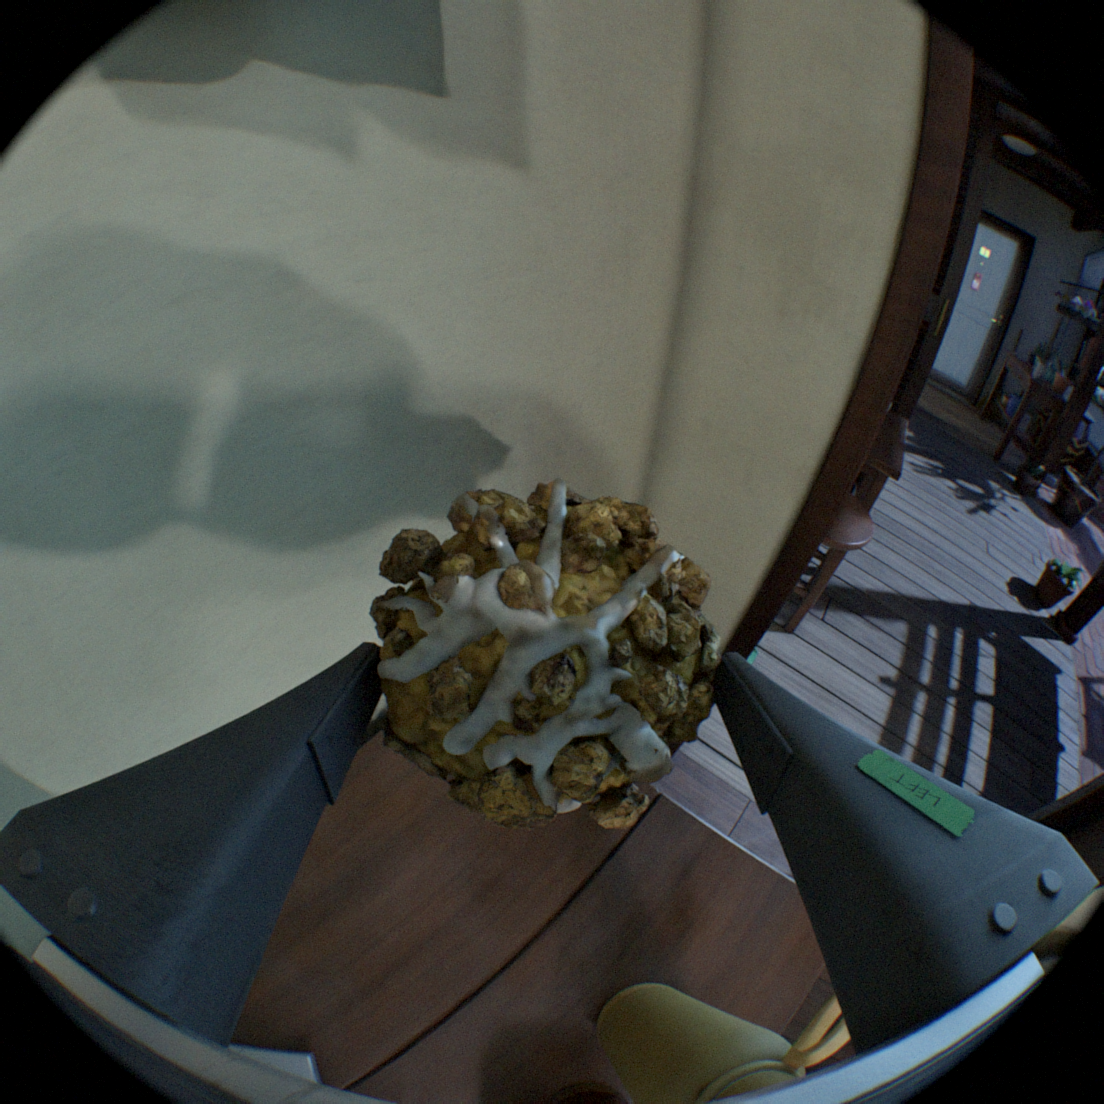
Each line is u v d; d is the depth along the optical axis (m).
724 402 0.473
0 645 0.108
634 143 0.260
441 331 0.246
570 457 0.433
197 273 0.129
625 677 0.079
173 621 0.194
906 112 0.165
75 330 0.099
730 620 0.647
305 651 0.287
